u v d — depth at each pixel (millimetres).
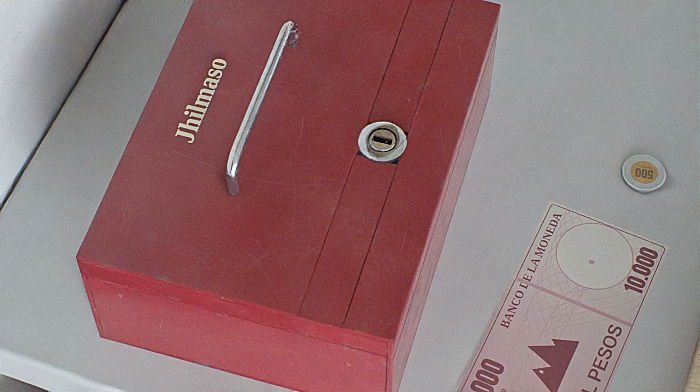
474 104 749
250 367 721
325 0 759
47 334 746
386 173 703
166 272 674
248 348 704
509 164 800
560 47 843
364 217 690
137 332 726
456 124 718
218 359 724
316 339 675
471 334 745
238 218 689
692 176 796
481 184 793
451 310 753
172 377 733
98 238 684
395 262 677
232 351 712
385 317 661
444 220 744
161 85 731
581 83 829
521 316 750
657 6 859
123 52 841
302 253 679
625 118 816
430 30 749
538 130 812
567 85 828
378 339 657
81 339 744
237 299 667
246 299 666
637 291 758
